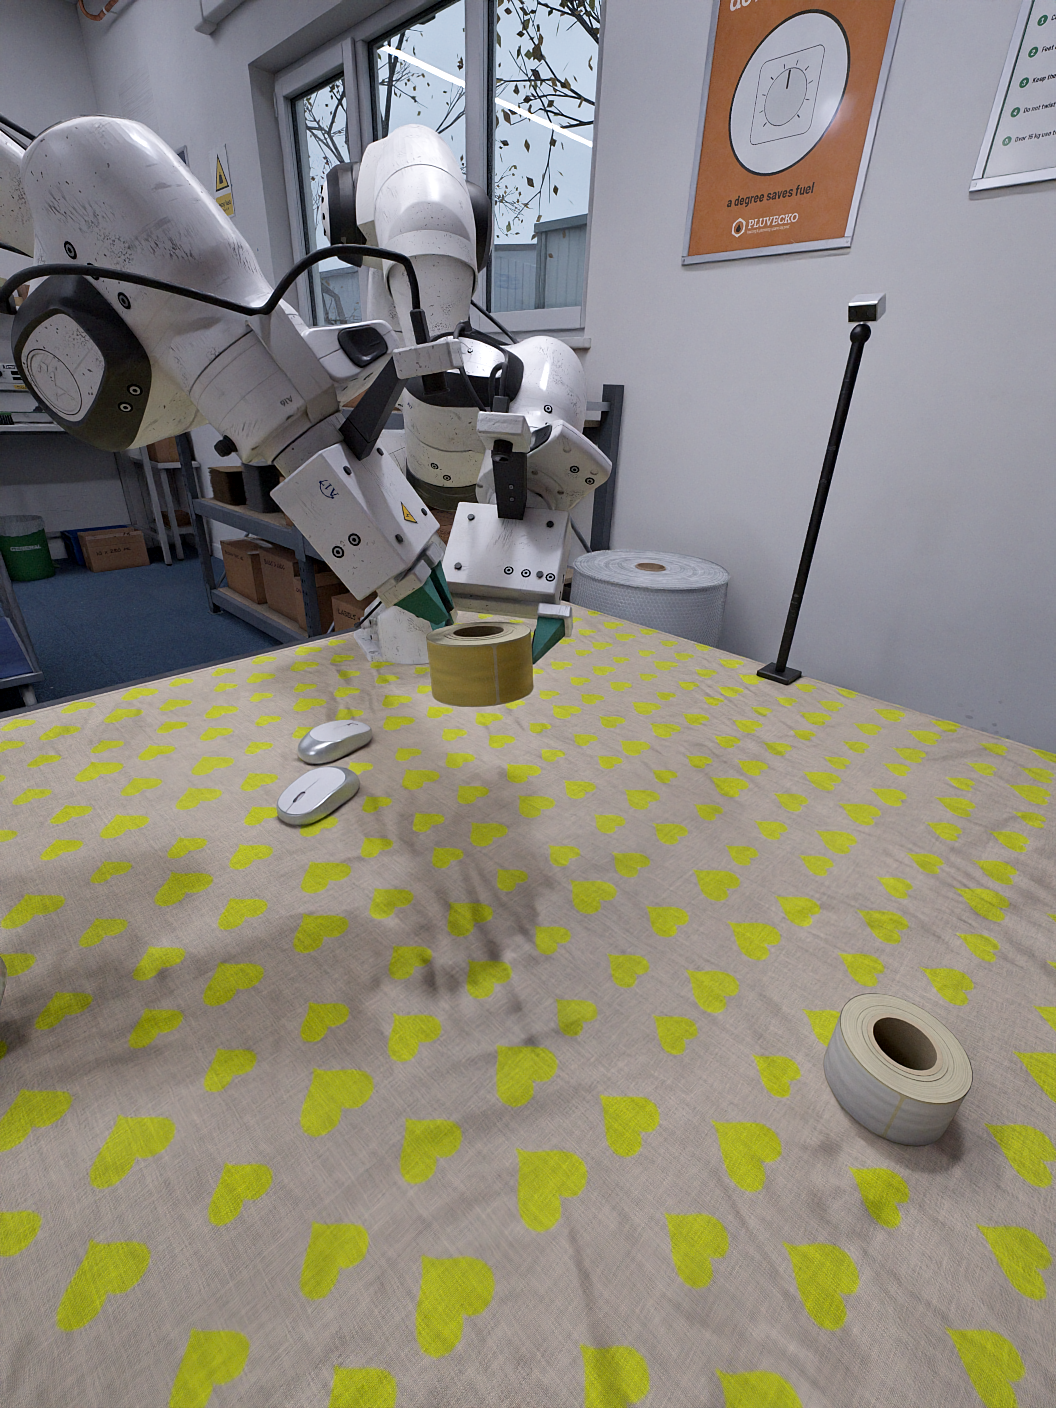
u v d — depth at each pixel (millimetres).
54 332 361
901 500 1488
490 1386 311
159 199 333
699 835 713
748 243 1546
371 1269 350
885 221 1353
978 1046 488
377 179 665
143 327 361
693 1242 367
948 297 1318
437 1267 352
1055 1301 349
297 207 2915
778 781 823
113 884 609
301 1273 348
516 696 475
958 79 1211
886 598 1575
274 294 350
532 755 858
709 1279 352
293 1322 329
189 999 499
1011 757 904
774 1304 343
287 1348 320
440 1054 466
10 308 370
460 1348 323
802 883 648
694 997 519
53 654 2881
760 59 1416
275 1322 329
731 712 1002
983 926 603
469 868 649
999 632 1432
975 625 1461
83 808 715
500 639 462
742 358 1642
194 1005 494
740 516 1774
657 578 1618
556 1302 341
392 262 645
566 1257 359
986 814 773
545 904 607
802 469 1621
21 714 907
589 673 1122
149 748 837
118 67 3466
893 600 1565
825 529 1626
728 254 1581
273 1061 456
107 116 328
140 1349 318
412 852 668
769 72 1412
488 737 899
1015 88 1159
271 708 954
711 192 1569
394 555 404
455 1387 310
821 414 1552
